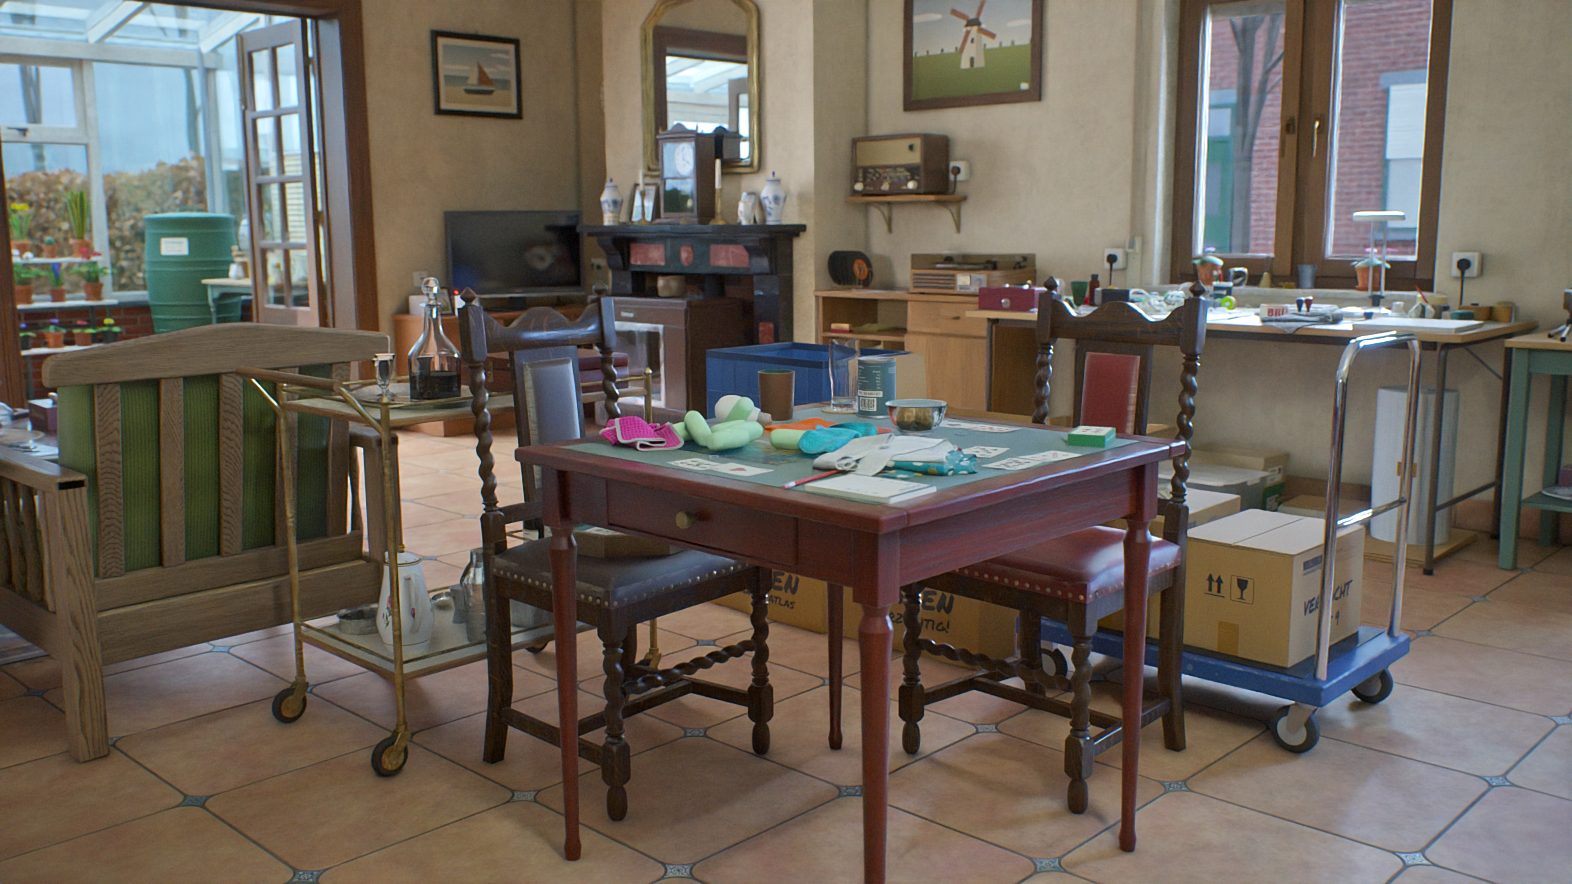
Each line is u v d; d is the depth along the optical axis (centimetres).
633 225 676.5
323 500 326.4
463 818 255.2
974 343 563.9
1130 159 553.9
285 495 298.1
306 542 322.2
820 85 620.9
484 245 733.9
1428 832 245.8
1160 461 518.5
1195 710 307.3
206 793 267.0
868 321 648.1
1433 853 237.7
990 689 289.9
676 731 297.3
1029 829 248.4
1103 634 308.9
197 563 303.7
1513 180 456.9
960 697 316.9
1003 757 281.5
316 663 345.1
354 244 703.1
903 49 624.7
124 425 287.3
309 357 309.7
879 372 255.5
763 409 255.8
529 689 324.7
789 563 191.1
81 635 279.5
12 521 302.2
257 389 289.8
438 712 310.0
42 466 285.6
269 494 315.3
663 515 209.0
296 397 311.0
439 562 446.3
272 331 301.7
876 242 651.7
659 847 242.4
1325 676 276.6
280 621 312.2
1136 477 227.4
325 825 252.4
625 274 709.7
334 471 322.9
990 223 605.0
